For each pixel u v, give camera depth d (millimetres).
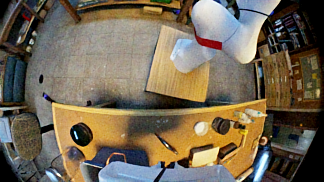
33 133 239
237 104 387
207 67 575
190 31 1249
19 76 547
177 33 564
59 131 249
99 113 293
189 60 414
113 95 1018
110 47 1056
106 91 1009
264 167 391
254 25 132
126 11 1130
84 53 996
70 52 960
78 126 242
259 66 1355
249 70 1427
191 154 312
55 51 910
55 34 916
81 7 814
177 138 326
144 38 1131
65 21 959
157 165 144
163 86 519
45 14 829
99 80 1005
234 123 304
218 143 352
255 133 411
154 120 319
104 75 1020
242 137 377
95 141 278
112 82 1028
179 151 322
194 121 341
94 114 289
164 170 111
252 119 407
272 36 947
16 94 466
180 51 460
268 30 1085
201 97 549
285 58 611
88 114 285
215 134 352
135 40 1111
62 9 948
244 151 384
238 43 188
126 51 1083
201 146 338
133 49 1098
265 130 829
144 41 1127
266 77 1088
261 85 1338
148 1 958
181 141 327
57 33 925
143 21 1152
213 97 1209
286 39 648
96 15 1056
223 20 173
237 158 370
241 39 178
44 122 777
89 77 987
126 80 1055
